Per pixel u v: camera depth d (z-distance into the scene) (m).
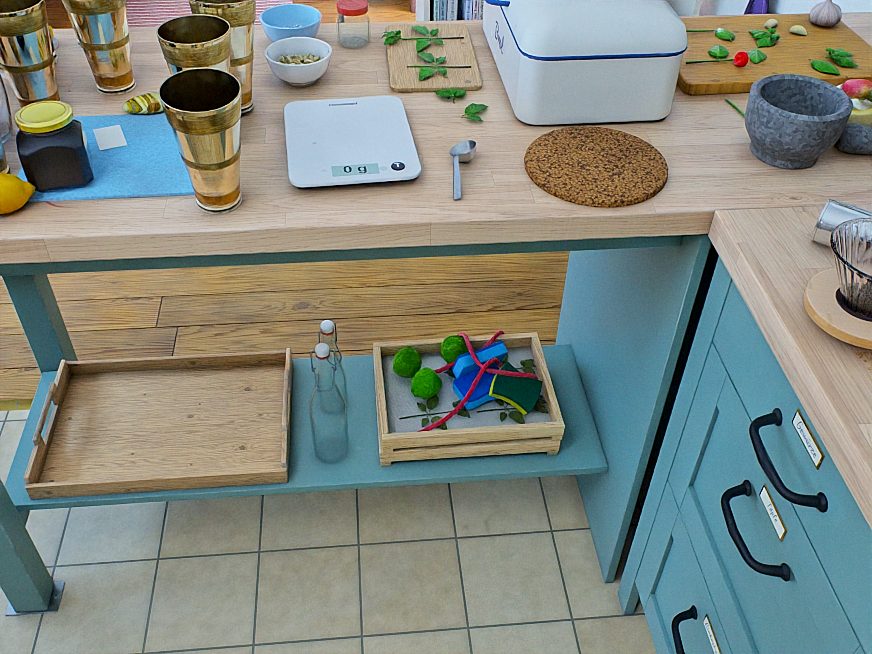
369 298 2.335
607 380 1.611
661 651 1.443
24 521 1.584
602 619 1.647
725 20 1.475
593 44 1.150
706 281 1.514
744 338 1.069
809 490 0.930
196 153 0.978
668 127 1.238
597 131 1.205
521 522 1.808
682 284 1.212
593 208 1.082
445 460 1.636
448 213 1.068
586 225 1.083
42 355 1.786
